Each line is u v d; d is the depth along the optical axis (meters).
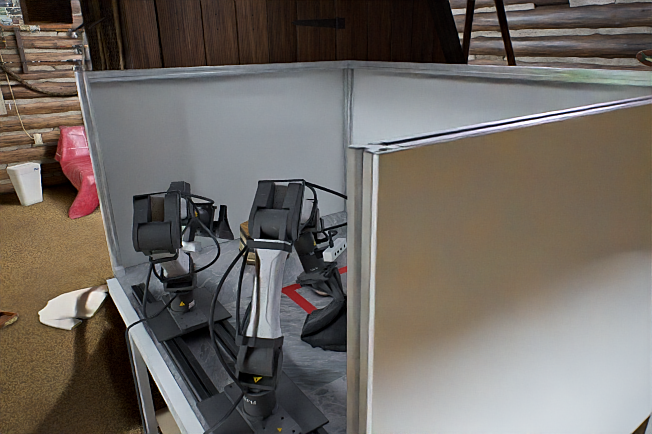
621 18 3.304
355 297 0.379
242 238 1.611
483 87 1.422
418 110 1.662
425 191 0.355
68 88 5.371
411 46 2.228
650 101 0.559
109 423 2.078
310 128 1.902
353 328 0.390
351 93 1.937
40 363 2.477
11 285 3.291
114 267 1.562
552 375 0.601
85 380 2.347
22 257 3.725
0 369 2.436
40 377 2.373
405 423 0.430
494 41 4.164
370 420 0.398
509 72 1.315
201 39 1.657
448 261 0.398
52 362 2.484
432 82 1.582
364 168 0.332
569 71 1.172
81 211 4.585
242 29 1.732
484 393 0.505
